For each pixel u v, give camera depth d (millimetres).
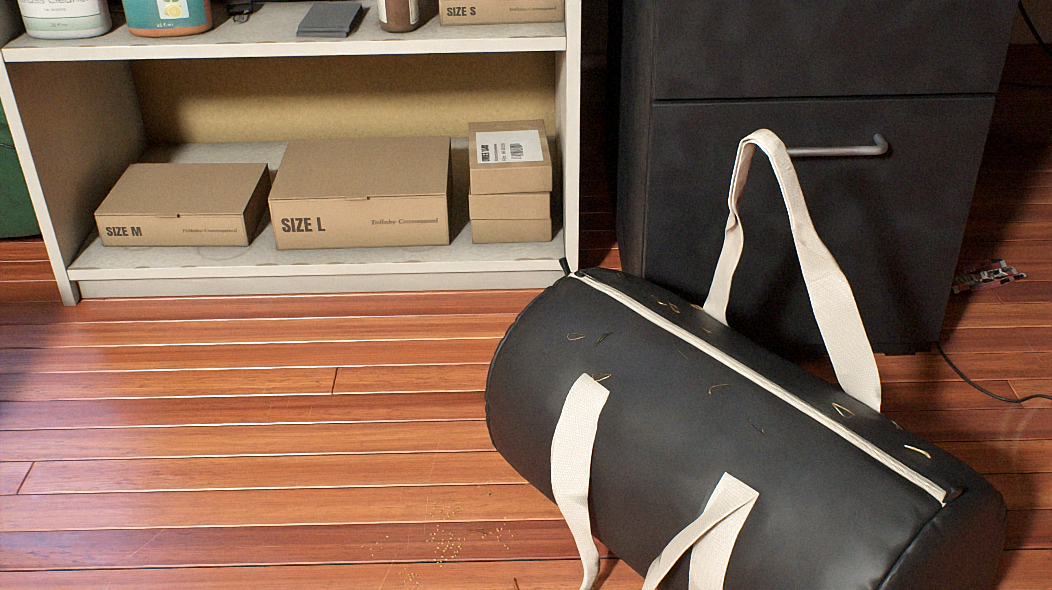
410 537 1160
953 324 1474
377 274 1549
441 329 1484
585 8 1798
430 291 1565
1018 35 1834
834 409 951
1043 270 1584
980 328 1469
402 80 1803
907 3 1116
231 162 1794
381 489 1223
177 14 1344
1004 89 1869
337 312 1524
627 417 1007
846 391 1014
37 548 1156
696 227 1259
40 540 1166
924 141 1202
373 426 1315
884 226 1262
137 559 1140
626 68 1434
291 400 1360
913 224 1261
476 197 1516
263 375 1404
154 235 1555
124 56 1346
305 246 1549
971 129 1195
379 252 1543
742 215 1251
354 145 1643
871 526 853
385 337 1471
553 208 1643
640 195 1296
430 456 1268
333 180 1547
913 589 847
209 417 1335
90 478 1246
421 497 1211
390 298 1551
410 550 1144
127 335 1485
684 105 1175
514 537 1157
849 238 1270
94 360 1438
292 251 1549
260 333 1483
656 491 972
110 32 1381
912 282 1305
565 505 1036
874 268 1294
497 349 1138
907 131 1195
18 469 1261
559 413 1061
